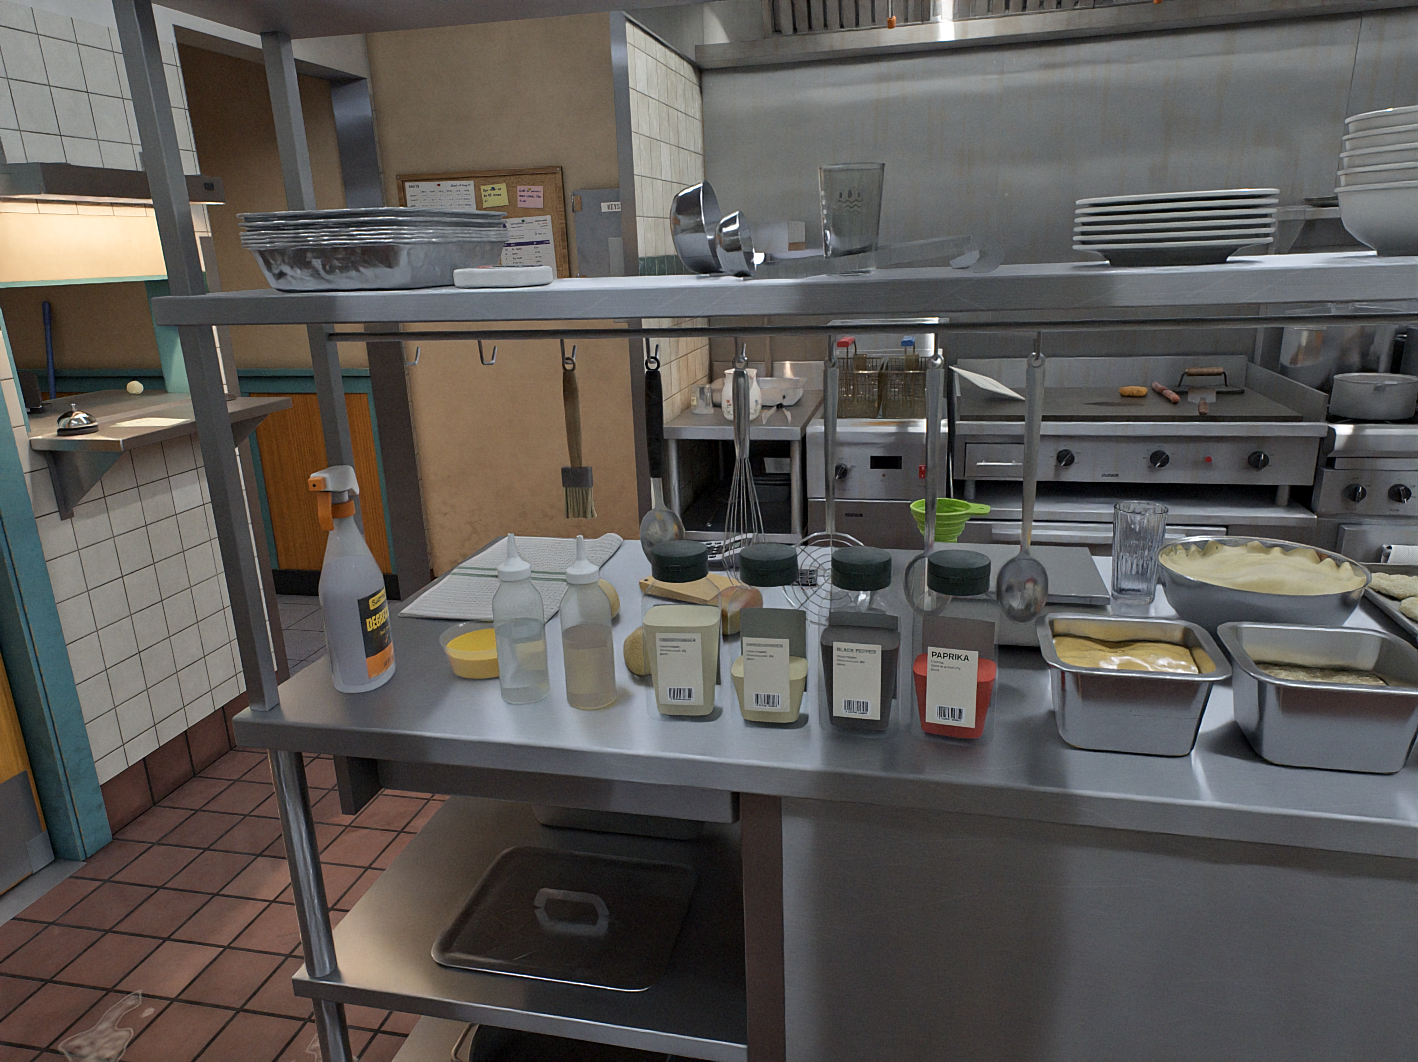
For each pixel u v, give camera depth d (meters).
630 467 3.778
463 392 3.848
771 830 1.039
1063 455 2.675
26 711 2.335
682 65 3.076
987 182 3.199
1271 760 0.969
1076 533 2.670
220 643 2.900
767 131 3.307
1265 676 0.934
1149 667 1.006
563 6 1.071
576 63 3.391
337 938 1.343
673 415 3.099
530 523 3.947
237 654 2.972
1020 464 2.684
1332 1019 0.955
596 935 1.324
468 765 1.094
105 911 2.253
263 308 0.992
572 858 1.489
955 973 1.038
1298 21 2.891
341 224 0.967
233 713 2.964
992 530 2.725
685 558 1.039
